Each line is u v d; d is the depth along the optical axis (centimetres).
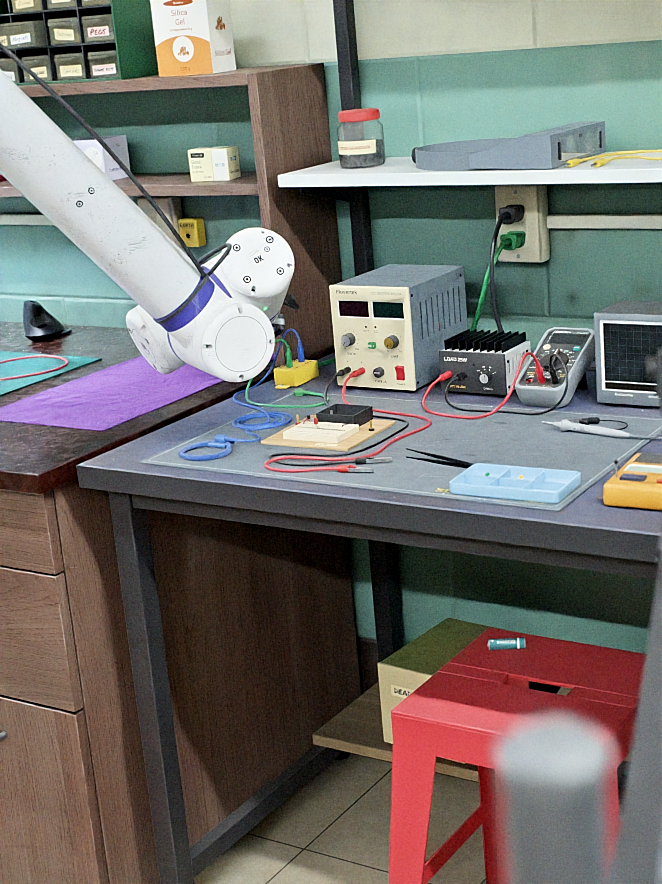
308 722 251.6
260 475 179.7
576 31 213.5
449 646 236.0
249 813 223.4
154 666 200.3
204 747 227.1
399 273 218.6
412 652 235.0
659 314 189.6
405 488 170.2
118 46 237.1
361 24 231.6
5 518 198.2
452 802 248.4
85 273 277.2
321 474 178.0
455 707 182.9
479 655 196.7
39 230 280.3
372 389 215.8
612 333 193.1
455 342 208.2
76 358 251.5
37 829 213.3
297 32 238.2
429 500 166.2
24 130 169.6
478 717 179.9
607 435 182.4
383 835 240.4
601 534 153.4
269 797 227.6
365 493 170.4
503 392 204.3
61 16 246.8
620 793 216.1
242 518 184.1
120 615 207.8
